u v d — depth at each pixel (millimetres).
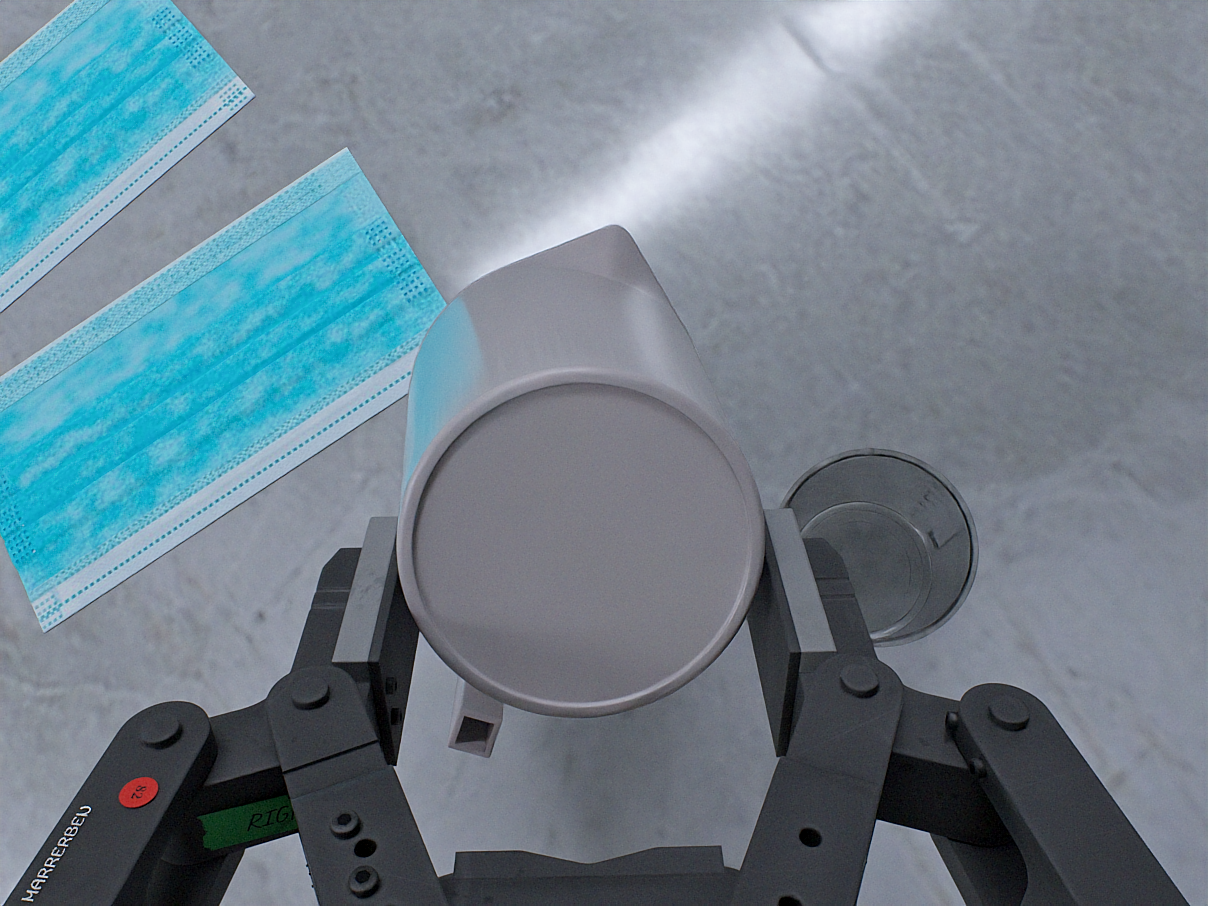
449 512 152
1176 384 306
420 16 386
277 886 314
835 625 156
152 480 355
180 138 390
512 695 158
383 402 348
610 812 303
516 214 358
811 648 146
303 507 344
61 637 347
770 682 161
